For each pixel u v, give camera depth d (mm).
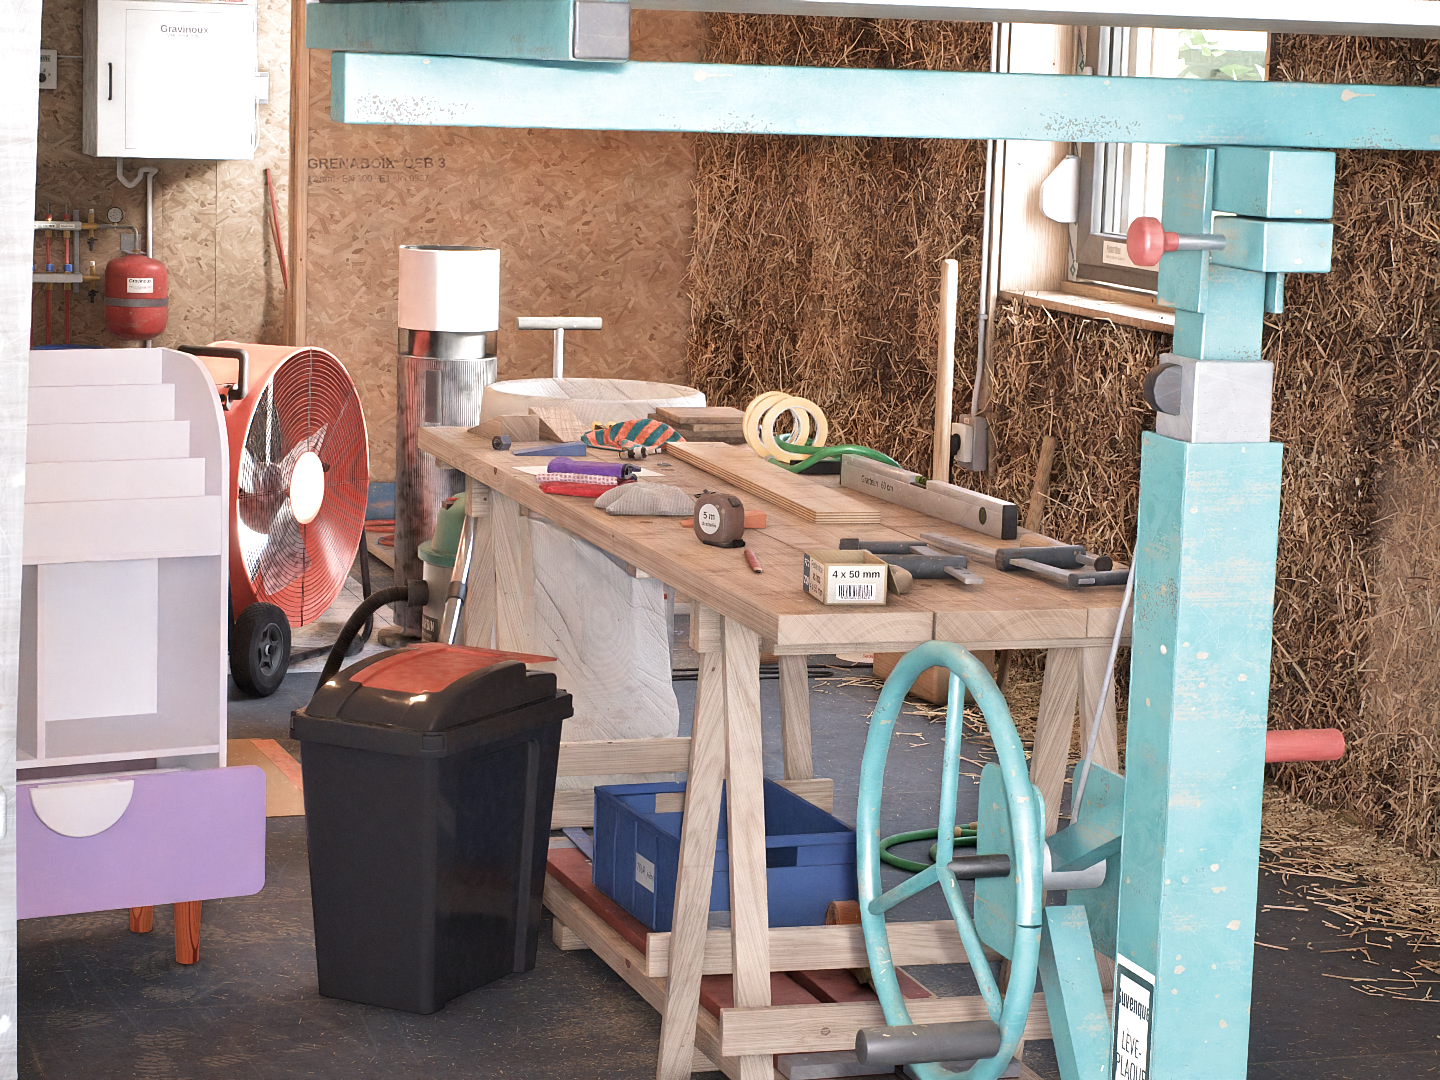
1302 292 6489
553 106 1905
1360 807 6213
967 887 5891
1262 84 2040
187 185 13092
